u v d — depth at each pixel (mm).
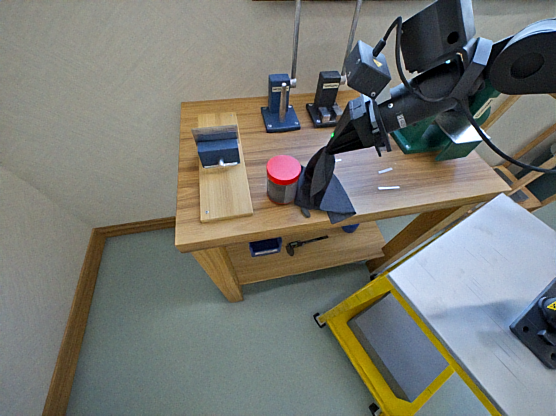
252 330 1092
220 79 720
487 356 370
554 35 206
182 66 667
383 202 559
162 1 542
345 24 664
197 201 534
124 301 1135
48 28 541
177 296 1160
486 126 1133
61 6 515
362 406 955
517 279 446
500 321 401
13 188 840
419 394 733
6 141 744
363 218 557
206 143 545
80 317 1043
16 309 786
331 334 1098
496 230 507
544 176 1445
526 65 235
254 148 644
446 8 243
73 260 1068
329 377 1004
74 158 849
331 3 615
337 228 1177
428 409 960
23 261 835
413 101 304
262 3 584
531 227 517
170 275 1217
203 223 502
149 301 1141
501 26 766
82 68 621
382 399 800
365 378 844
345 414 938
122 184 1010
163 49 623
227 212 507
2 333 733
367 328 833
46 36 552
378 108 325
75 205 1059
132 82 675
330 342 1079
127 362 999
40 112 692
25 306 818
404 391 735
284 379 993
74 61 604
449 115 620
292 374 1004
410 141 653
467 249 477
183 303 1143
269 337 1079
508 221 523
